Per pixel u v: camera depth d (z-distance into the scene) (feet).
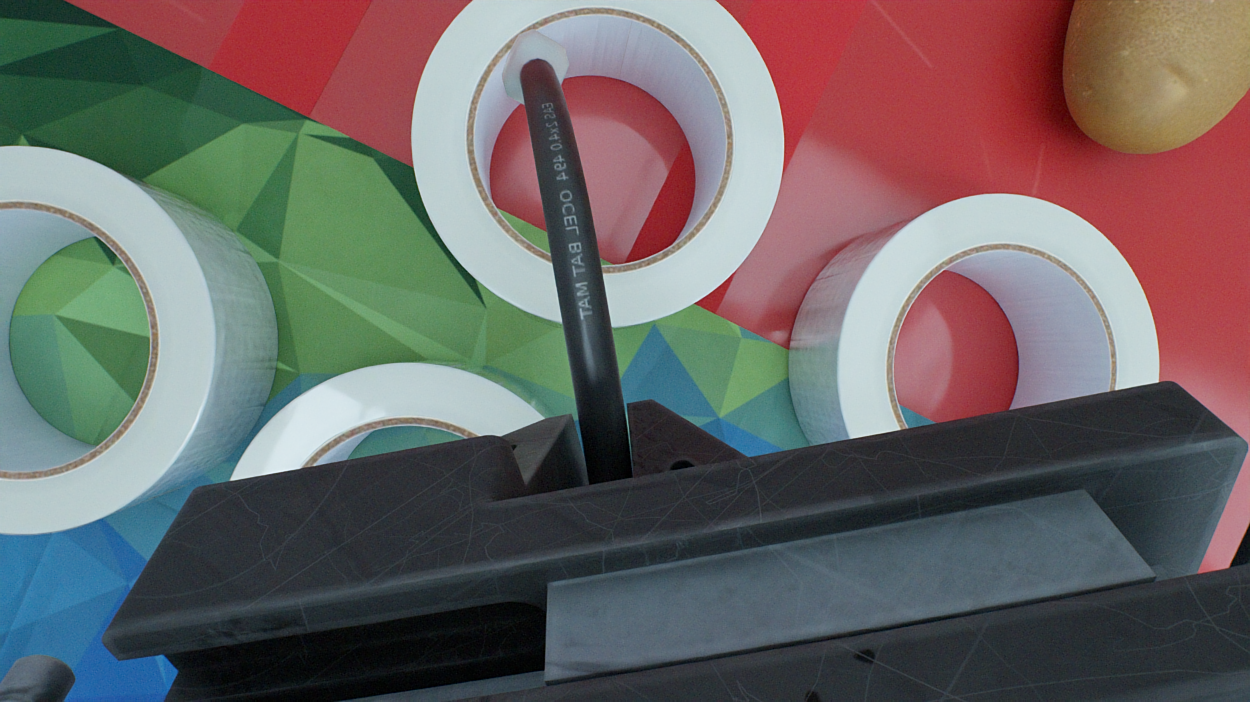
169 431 0.671
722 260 0.715
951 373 0.907
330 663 0.195
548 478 0.267
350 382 0.685
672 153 0.869
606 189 0.863
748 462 0.183
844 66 0.886
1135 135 0.798
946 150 0.900
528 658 0.189
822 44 0.883
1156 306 0.931
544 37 0.448
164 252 0.667
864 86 0.889
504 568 0.169
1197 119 0.773
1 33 0.795
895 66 0.892
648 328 0.869
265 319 0.795
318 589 0.174
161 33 0.813
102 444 0.666
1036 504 0.165
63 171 0.657
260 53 0.823
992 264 0.822
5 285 0.774
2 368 0.786
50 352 0.808
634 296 0.707
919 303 0.902
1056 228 0.749
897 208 0.896
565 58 0.454
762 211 0.718
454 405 0.694
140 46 0.809
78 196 0.658
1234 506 0.949
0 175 0.652
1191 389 0.939
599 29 0.732
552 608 0.167
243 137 0.822
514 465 0.216
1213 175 0.935
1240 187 0.939
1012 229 0.744
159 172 0.814
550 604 0.168
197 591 0.180
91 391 0.813
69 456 0.746
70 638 0.816
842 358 0.728
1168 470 0.165
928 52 0.896
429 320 0.846
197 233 0.706
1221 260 0.939
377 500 0.197
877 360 0.731
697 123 0.805
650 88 0.847
